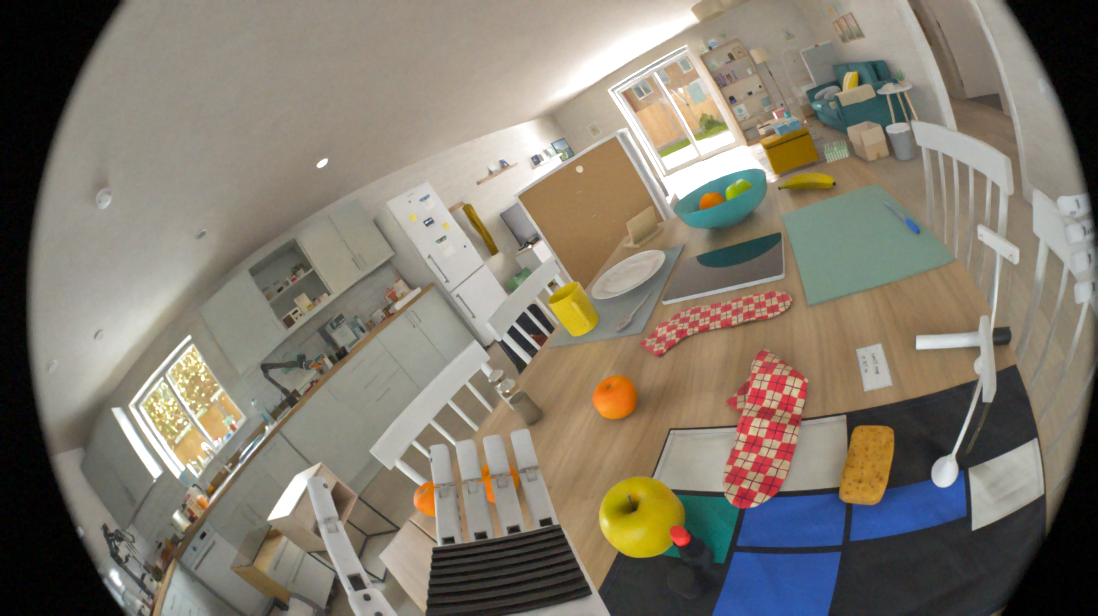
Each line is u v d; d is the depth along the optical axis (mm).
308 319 2442
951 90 1456
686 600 190
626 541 224
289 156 1625
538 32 2304
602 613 95
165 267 1090
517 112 4714
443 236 3311
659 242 957
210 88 596
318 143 1796
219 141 907
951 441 125
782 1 3047
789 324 391
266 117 1104
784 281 468
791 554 172
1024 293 339
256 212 1823
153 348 1330
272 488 1643
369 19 1037
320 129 1660
